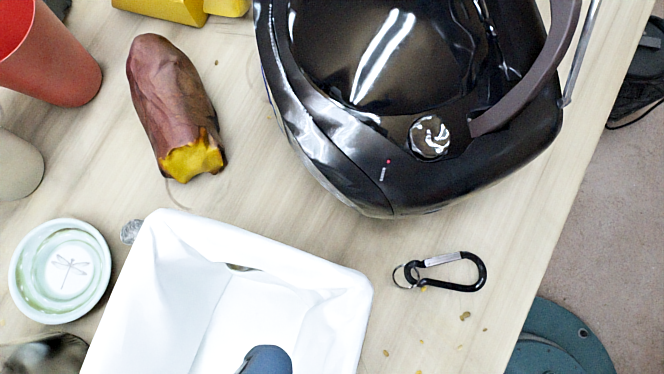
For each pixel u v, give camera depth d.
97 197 0.411
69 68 0.374
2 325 0.389
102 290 0.371
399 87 0.295
